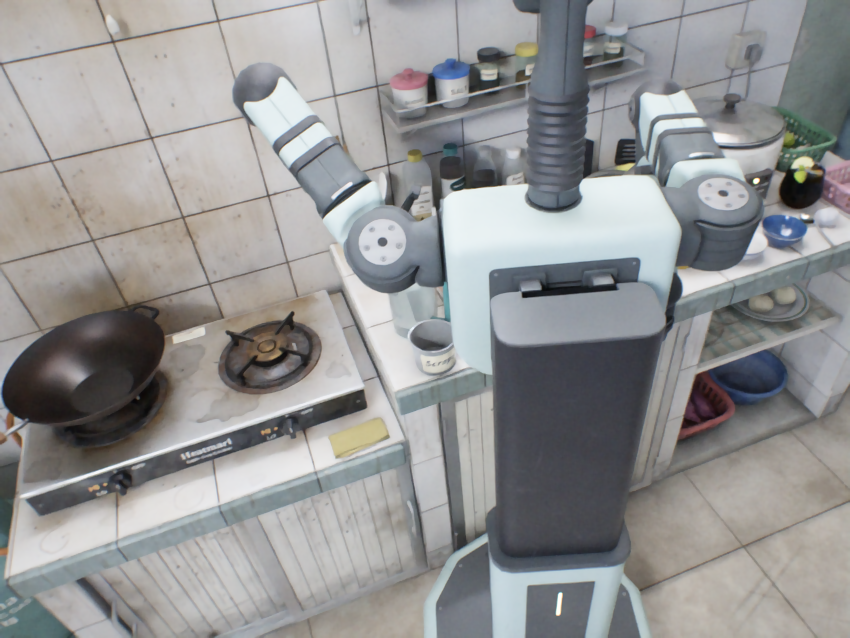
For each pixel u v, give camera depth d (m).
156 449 1.320
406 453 1.436
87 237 1.466
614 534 0.951
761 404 2.128
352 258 0.824
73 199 1.403
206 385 1.441
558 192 0.755
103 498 1.360
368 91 1.481
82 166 1.368
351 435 1.412
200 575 1.502
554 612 1.077
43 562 1.262
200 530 1.328
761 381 2.187
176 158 1.424
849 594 1.720
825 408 2.038
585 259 0.753
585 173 1.772
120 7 1.218
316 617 1.799
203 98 1.368
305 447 1.413
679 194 0.814
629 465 0.838
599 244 0.741
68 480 1.282
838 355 1.912
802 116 2.012
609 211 0.764
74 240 1.460
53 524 1.324
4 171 1.324
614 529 0.940
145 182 1.434
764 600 1.728
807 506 1.914
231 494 1.340
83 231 1.454
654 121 0.963
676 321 1.448
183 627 1.610
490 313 0.729
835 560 1.790
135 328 1.451
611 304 0.716
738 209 0.796
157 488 1.367
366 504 1.519
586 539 0.954
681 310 1.429
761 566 1.795
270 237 1.625
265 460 1.396
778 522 1.886
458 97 1.427
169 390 1.439
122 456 1.314
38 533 1.311
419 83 1.401
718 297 1.446
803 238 1.542
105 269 1.528
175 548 1.412
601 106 1.724
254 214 1.572
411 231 0.819
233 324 1.585
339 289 1.799
